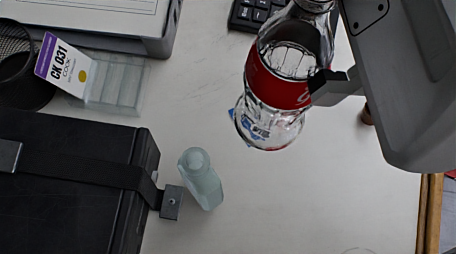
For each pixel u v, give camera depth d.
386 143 0.296
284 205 0.728
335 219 0.720
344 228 0.717
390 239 0.711
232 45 0.796
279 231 0.718
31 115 0.670
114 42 0.799
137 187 0.638
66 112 0.775
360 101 0.765
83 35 0.804
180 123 0.765
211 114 0.767
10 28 0.732
